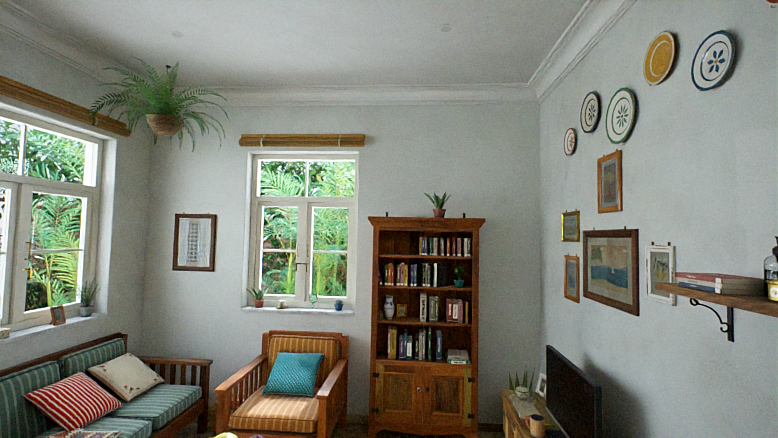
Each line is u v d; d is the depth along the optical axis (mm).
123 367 3078
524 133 3590
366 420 3554
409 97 3655
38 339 2751
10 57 2531
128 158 3574
